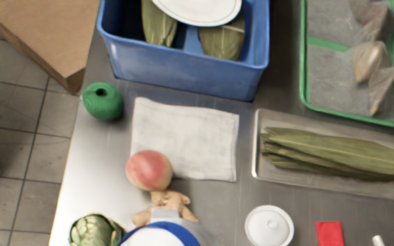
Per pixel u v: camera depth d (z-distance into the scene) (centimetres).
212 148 92.3
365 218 100.8
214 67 87.5
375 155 103.2
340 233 94.4
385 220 102.6
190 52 83.1
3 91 159.5
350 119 109.1
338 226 94.8
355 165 99.6
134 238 41.2
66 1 169.3
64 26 165.5
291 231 88.0
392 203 105.1
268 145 94.9
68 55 162.2
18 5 161.7
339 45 116.0
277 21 111.3
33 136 158.0
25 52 164.4
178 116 91.8
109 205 81.2
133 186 84.0
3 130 155.0
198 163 89.8
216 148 92.6
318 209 97.1
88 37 167.5
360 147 102.3
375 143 104.1
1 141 153.6
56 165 157.5
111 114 83.8
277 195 94.5
